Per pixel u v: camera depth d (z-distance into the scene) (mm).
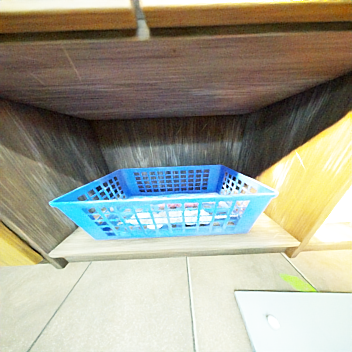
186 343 207
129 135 524
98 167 527
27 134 283
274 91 269
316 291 269
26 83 194
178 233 336
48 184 321
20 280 319
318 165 257
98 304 264
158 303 262
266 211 426
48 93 233
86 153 463
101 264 353
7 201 242
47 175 320
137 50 136
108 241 339
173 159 585
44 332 227
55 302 269
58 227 338
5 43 121
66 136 384
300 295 256
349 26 121
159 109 373
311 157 270
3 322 242
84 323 236
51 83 197
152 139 535
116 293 282
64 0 96
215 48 137
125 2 97
